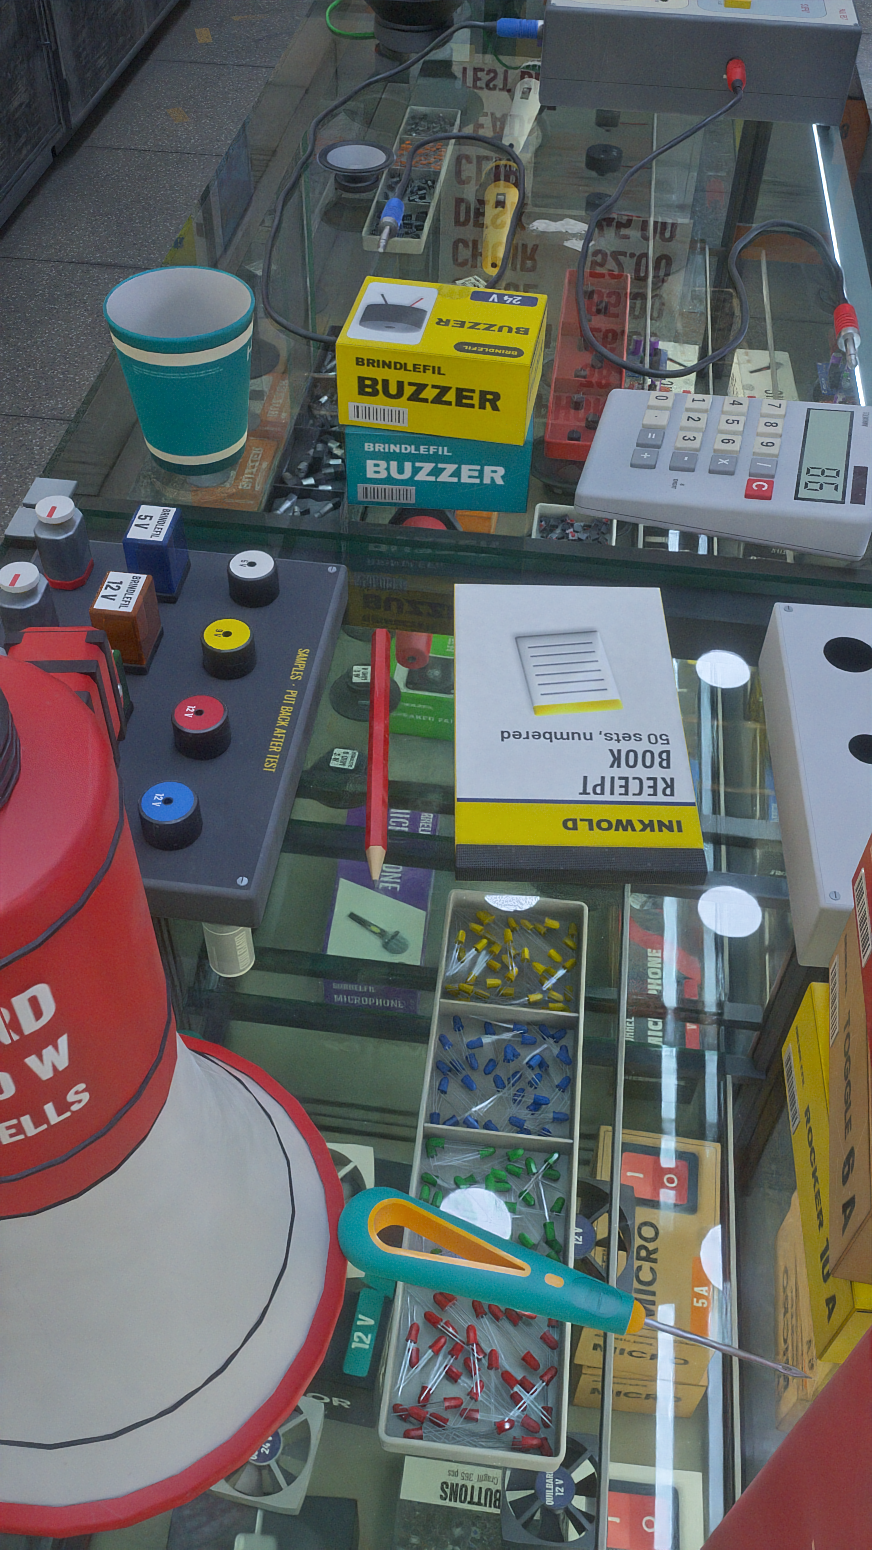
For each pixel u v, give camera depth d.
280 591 0.604
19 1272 0.320
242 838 0.504
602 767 0.553
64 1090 0.276
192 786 0.522
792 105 1.017
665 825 0.532
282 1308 0.387
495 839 0.525
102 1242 0.324
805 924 0.486
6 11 2.781
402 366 0.629
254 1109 0.414
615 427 0.716
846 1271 0.367
